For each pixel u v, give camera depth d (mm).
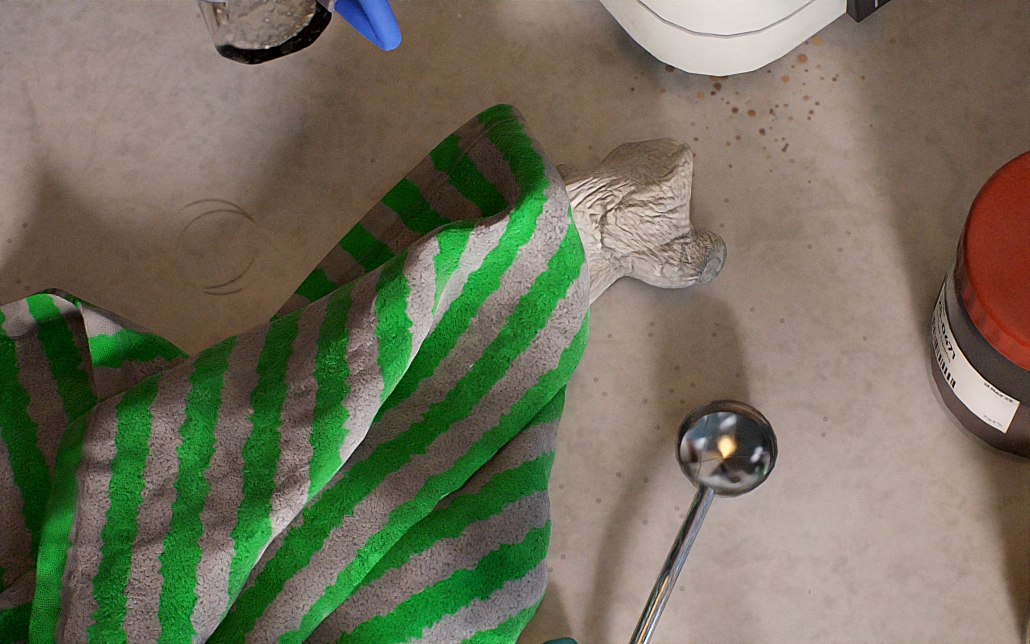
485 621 771
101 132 856
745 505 803
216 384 790
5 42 869
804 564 796
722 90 861
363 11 704
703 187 847
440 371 806
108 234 841
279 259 837
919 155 851
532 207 796
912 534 799
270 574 767
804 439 812
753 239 840
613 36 870
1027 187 753
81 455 780
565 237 799
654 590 778
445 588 766
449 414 795
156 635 750
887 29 870
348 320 791
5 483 791
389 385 782
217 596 757
